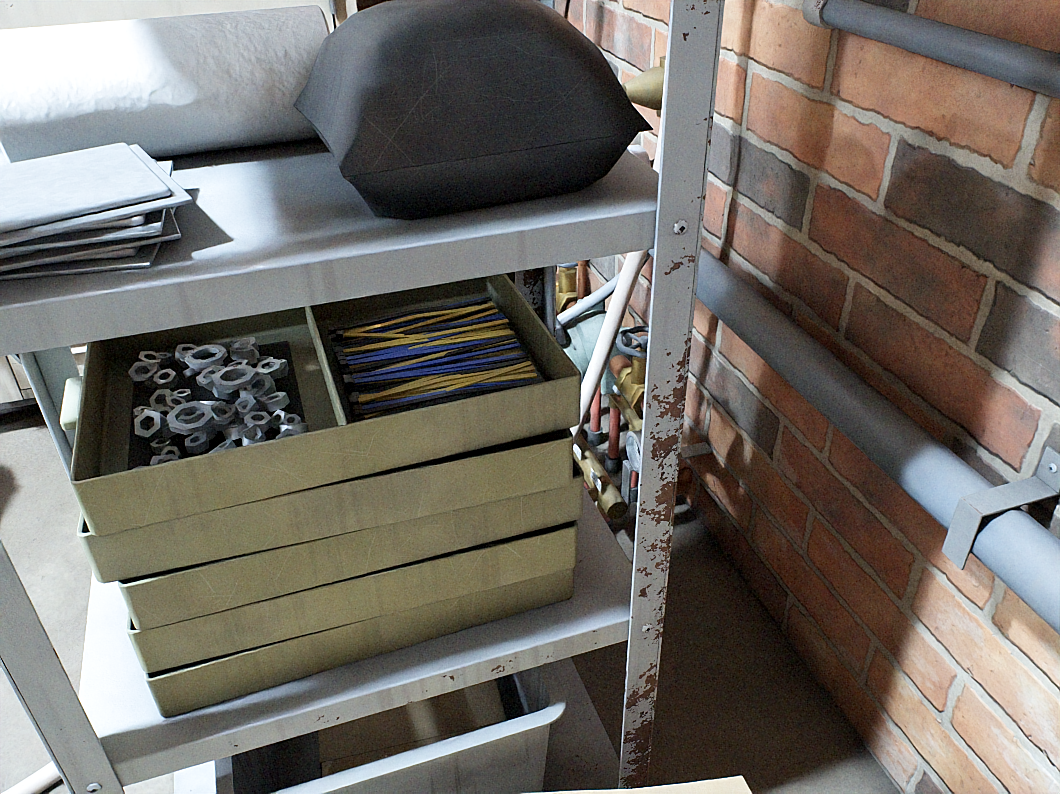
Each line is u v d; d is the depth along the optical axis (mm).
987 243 714
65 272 462
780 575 1153
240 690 670
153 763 640
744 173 1044
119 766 630
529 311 708
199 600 613
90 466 585
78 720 590
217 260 476
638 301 1425
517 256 515
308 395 685
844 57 835
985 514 673
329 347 746
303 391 690
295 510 599
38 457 1527
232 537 596
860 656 1010
